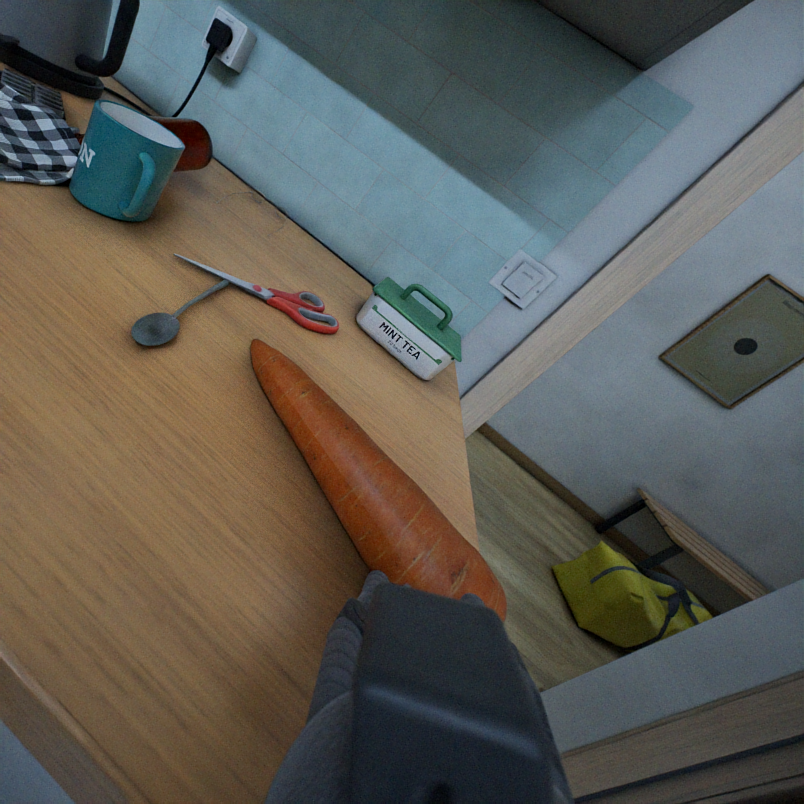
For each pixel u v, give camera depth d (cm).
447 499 30.2
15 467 14.8
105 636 12.6
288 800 6.6
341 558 20.2
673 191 53.1
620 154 53.5
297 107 66.7
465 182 60.8
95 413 18.5
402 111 61.4
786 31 46.1
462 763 5.0
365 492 20.0
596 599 150.4
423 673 5.9
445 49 57.4
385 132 63.0
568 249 58.9
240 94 69.6
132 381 21.3
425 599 8.1
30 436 16.0
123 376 21.2
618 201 55.4
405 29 58.6
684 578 229.1
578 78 53.1
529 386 232.5
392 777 5.1
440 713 5.3
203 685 13.1
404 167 63.3
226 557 16.8
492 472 214.0
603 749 88.4
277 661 14.9
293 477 22.7
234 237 47.4
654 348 206.5
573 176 55.9
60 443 16.5
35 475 15.0
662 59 46.9
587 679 100.9
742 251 185.1
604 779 84.9
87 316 23.1
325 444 21.9
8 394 16.8
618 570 152.5
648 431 216.9
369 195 66.2
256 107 69.1
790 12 45.6
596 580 155.4
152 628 13.5
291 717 13.8
